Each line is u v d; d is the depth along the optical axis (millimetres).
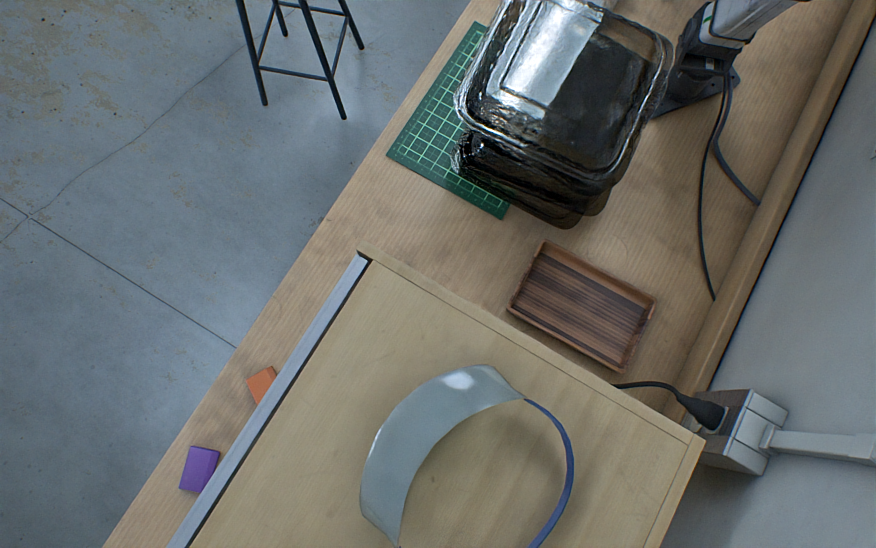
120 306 1756
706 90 946
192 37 2001
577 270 871
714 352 776
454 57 963
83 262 1790
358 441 482
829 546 434
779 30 990
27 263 1786
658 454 483
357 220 891
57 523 1597
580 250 883
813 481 488
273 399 494
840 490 454
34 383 1694
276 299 857
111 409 1678
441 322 509
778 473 537
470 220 893
